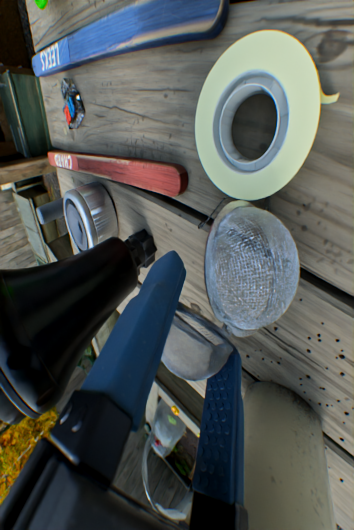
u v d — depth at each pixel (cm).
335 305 8.3
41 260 354.3
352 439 9.8
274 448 9.1
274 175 6.8
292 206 8.2
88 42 11.5
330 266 7.8
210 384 8.7
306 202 7.7
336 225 7.1
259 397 12.4
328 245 7.6
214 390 8.3
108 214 18.0
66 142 21.5
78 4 12.1
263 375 13.3
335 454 11.0
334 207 7.0
